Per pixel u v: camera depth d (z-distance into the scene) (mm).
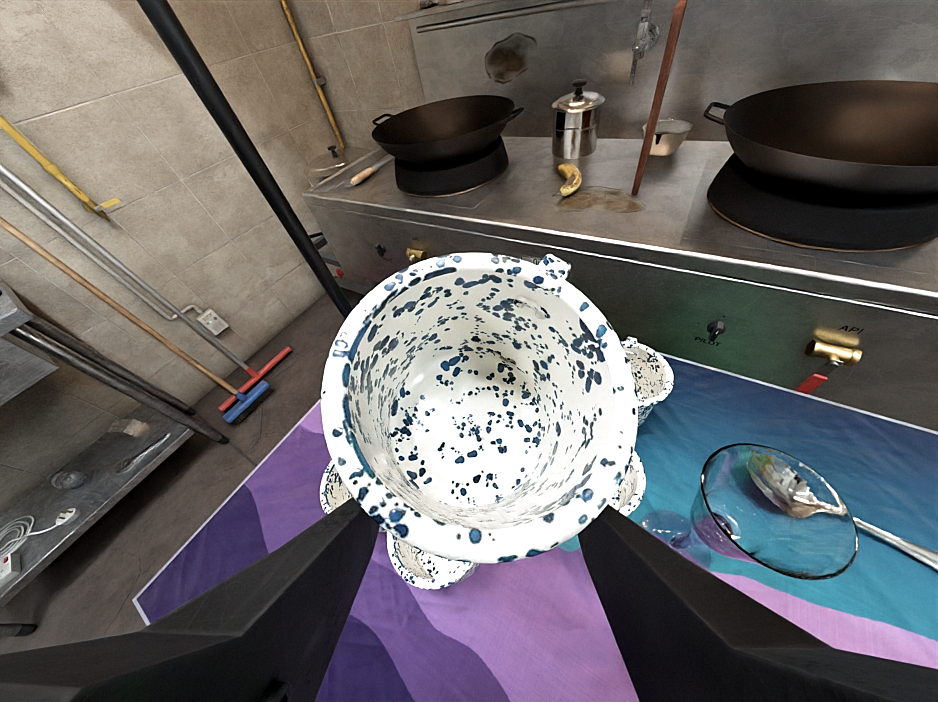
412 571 275
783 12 760
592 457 91
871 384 559
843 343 535
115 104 1116
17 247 1035
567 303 103
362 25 1343
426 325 130
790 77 827
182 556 376
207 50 1271
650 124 661
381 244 1033
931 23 670
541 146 1090
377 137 977
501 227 734
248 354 1807
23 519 1138
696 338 678
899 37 703
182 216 1372
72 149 1068
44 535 1084
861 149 651
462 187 932
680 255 572
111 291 1258
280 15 1436
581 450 102
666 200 748
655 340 740
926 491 305
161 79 1191
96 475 1214
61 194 1078
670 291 632
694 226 667
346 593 77
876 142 639
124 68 1107
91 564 1192
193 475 1376
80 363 970
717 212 679
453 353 170
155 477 1399
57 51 981
